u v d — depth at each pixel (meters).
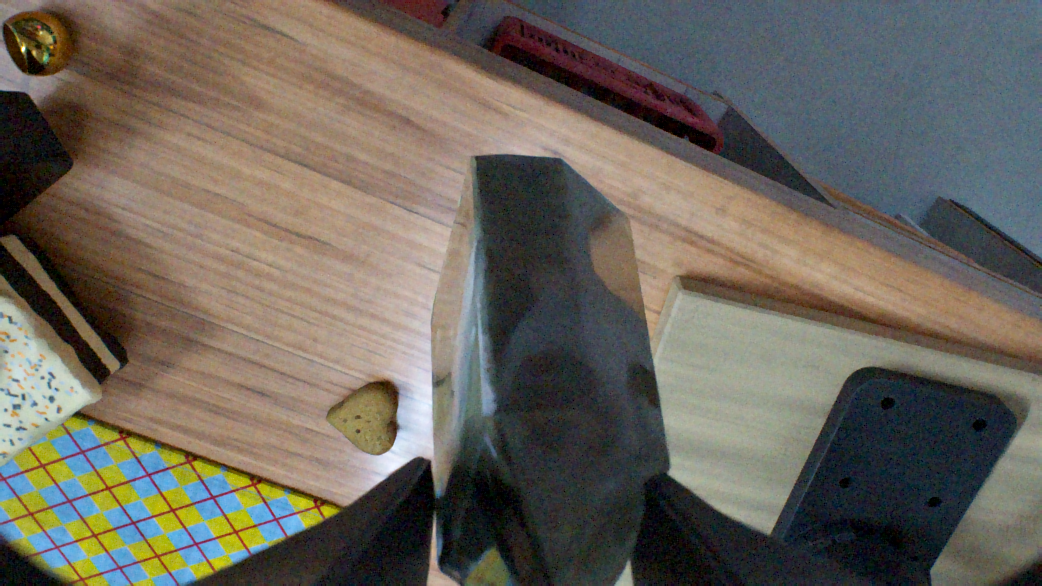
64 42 0.291
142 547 0.395
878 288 0.337
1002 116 1.245
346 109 0.310
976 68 1.216
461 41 0.333
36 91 0.308
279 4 0.295
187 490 0.381
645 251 0.332
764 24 1.194
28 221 0.330
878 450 0.339
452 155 0.317
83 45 0.301
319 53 0.301
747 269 0.335
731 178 0.324
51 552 0.398
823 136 1.261
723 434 0.349
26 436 0.322
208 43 0.300
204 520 0.388
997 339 0.346
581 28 1.200
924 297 0.339
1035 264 1.050
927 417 0.332
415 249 0.333
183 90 0.308
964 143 1.263
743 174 0.344
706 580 0.084
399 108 0.309
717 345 0.331
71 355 0.315
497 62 0.327
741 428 0.347
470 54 0.317
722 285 0.338
